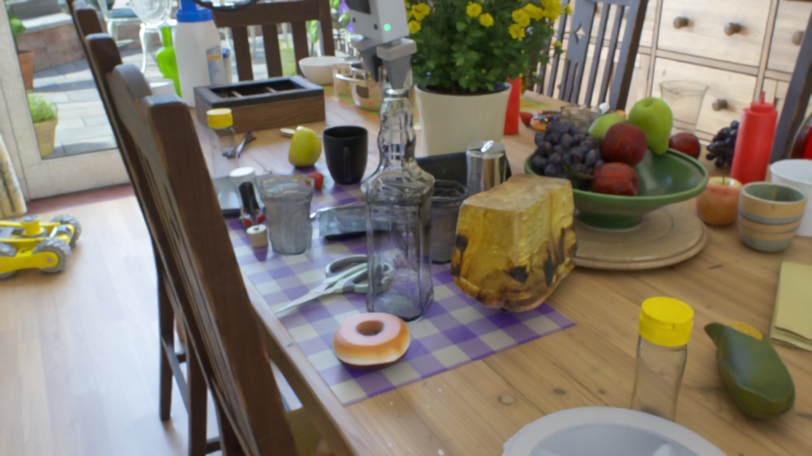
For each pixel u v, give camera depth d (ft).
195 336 3.362
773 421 2.278
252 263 3.395
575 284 3.144
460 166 3.754
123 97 2.339
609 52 6.108
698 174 3.419
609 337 2.747
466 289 2.762
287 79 6.079
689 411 2.332
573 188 3.403
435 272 3.271
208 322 2.649
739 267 3.262
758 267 3.259
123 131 2.880
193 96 6.197
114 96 2.680
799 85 4.586
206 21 6.011
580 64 6.423
